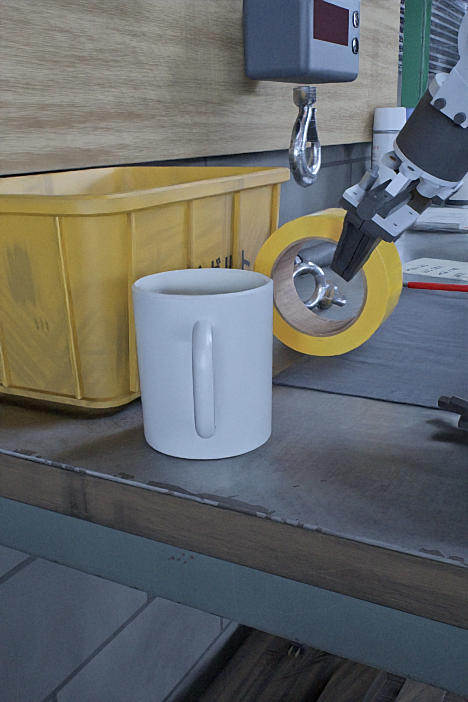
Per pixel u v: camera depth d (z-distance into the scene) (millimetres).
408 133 512
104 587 991
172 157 911
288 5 901
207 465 418
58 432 469
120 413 498
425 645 378
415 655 383
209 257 581
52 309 487
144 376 429
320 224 573
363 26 1429
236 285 466
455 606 329
